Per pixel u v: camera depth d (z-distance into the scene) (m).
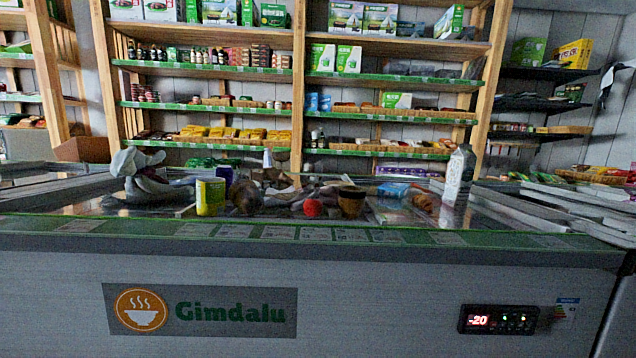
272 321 0.591
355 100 2.753
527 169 2.989
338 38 2.196
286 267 0.560
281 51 2.620
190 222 0.574
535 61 2.460
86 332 0.585
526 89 2.777
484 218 0.954
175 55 2.202
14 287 0.553
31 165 1.264
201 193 0.602
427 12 2.574
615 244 0.561
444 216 1.231
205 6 2.122
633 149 2.524
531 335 0.607
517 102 2.432
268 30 2.162
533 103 2.444
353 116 2.349
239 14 2.220
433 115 2.384
